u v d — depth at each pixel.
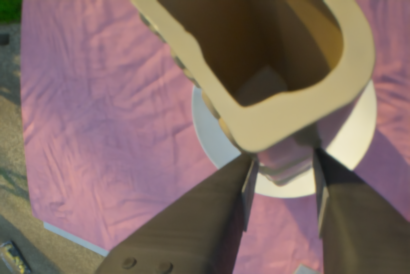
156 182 0.527
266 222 0.474
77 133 0.525
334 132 0.086
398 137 0.266
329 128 0.077
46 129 0.550
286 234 0.469
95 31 0.357
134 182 0.550
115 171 0.552
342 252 0.056
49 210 0.734
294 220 0.444
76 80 0.440
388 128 0.267
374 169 0.317
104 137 0.506
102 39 0.364
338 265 0.056
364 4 0.170
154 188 0.539
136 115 0.447
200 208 0.084
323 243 0.081
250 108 0.073
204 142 0.350
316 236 0.441
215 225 0.075
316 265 0.476
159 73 0.377
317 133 0.078
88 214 0.673
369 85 0.198
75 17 0.345
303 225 0.441
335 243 0.062
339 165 0.089
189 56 0.077
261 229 0.489
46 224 0.788
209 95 0.078
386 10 0.159
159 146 0.472
